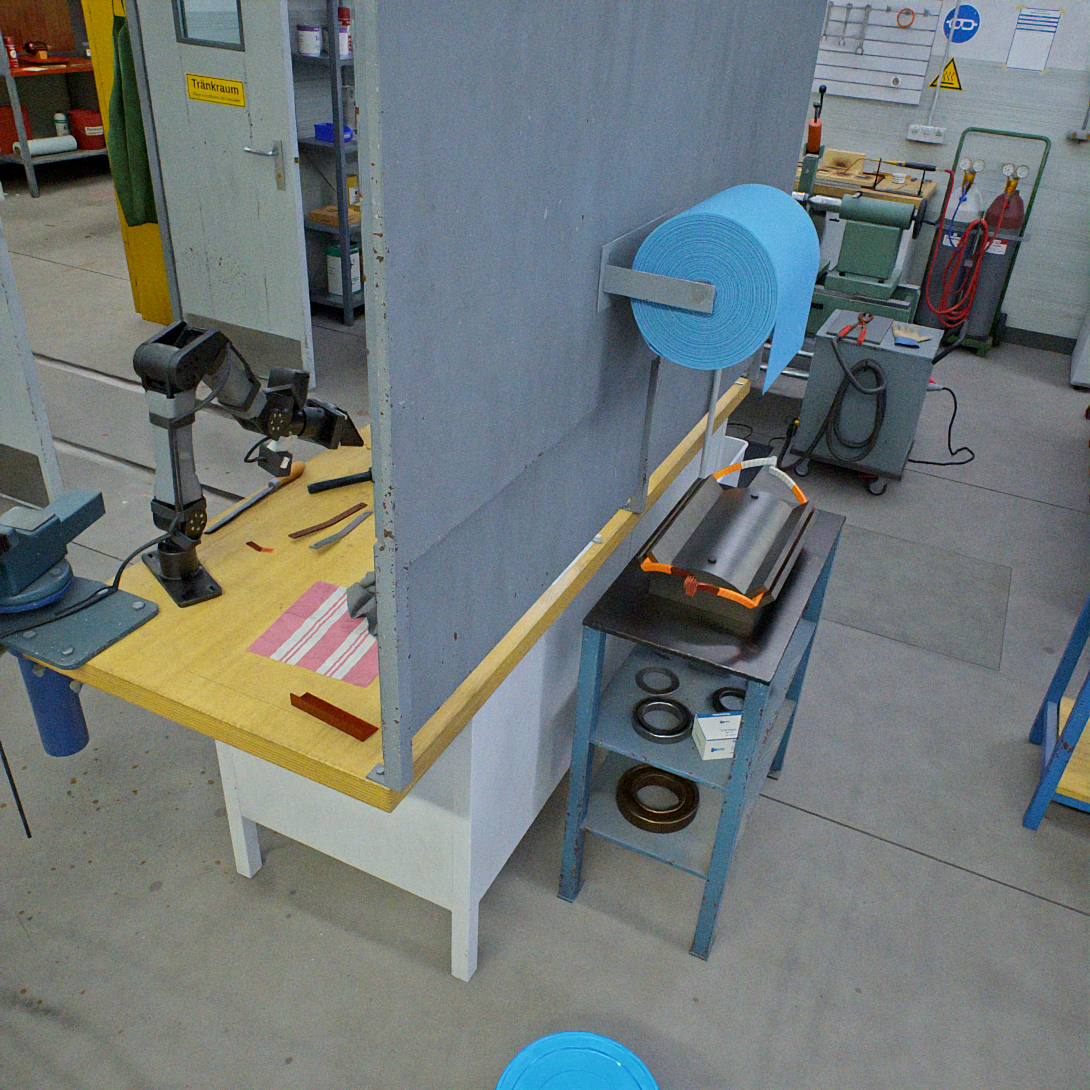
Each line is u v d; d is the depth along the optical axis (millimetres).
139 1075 1790
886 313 4156
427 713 1340
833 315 4007
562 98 1161
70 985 1930
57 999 1903
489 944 2078
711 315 1414
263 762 1947
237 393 1656
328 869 2215
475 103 989
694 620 1811
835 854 2361
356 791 1335
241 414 1707
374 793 1319
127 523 3419
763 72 1915
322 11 4919
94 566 3179
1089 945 2187
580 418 1517
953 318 5512
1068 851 2424
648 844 2024
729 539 1910
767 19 1840
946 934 2185
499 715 1739
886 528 3789
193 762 2467
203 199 4245
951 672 3022
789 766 2612
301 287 4241
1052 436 4701
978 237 5706
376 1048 1866
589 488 1704
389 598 1133
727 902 2217
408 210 933
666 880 2257
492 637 1481
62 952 1990
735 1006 1996
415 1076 1825
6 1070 1780
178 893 2131
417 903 2154
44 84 7766
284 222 4120
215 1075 1800
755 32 1793
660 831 2047
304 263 4212
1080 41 5082
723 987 2031
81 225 6651
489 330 1155
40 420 3216
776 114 2096
